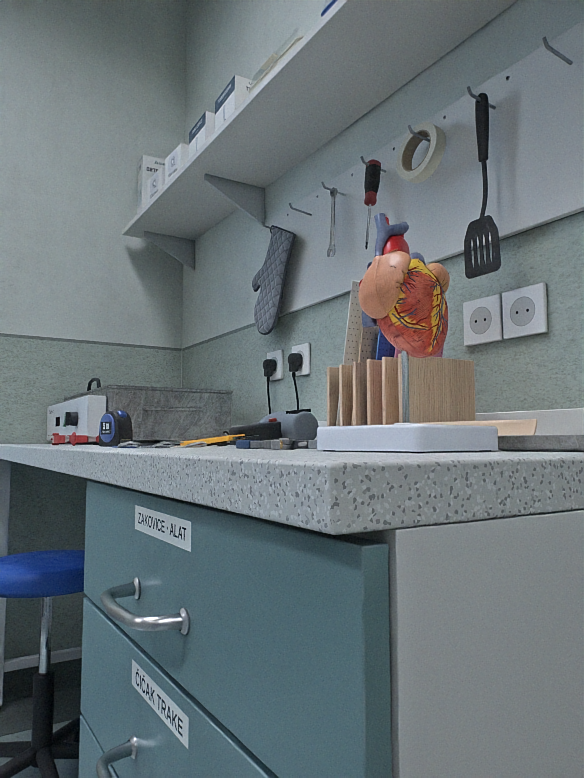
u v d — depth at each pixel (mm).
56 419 1904
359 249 1400
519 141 1027
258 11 1943
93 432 1553
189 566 484
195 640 468
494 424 792
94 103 2283
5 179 2098
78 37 2268
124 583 634
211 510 453
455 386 1011
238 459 374
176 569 508
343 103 1381
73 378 2171
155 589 551
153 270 2360
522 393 1020
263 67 1383
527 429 752
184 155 1866
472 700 325
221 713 423
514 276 1044
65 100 2226
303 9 1699
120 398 1596
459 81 1175
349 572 304
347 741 300
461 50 1174
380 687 296
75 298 2195
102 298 2247
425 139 1189
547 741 355
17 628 2018
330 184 1515
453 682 319
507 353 1050
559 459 380
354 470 294
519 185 1023
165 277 2384
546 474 372
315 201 1572
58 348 2151
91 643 741
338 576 312
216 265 2144
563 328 959
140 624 475
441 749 311
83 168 2244
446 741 313
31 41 2177
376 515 299
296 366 1597
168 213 2047
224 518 432
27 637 2032
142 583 583
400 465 310
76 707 1930
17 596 1347
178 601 501
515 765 339
